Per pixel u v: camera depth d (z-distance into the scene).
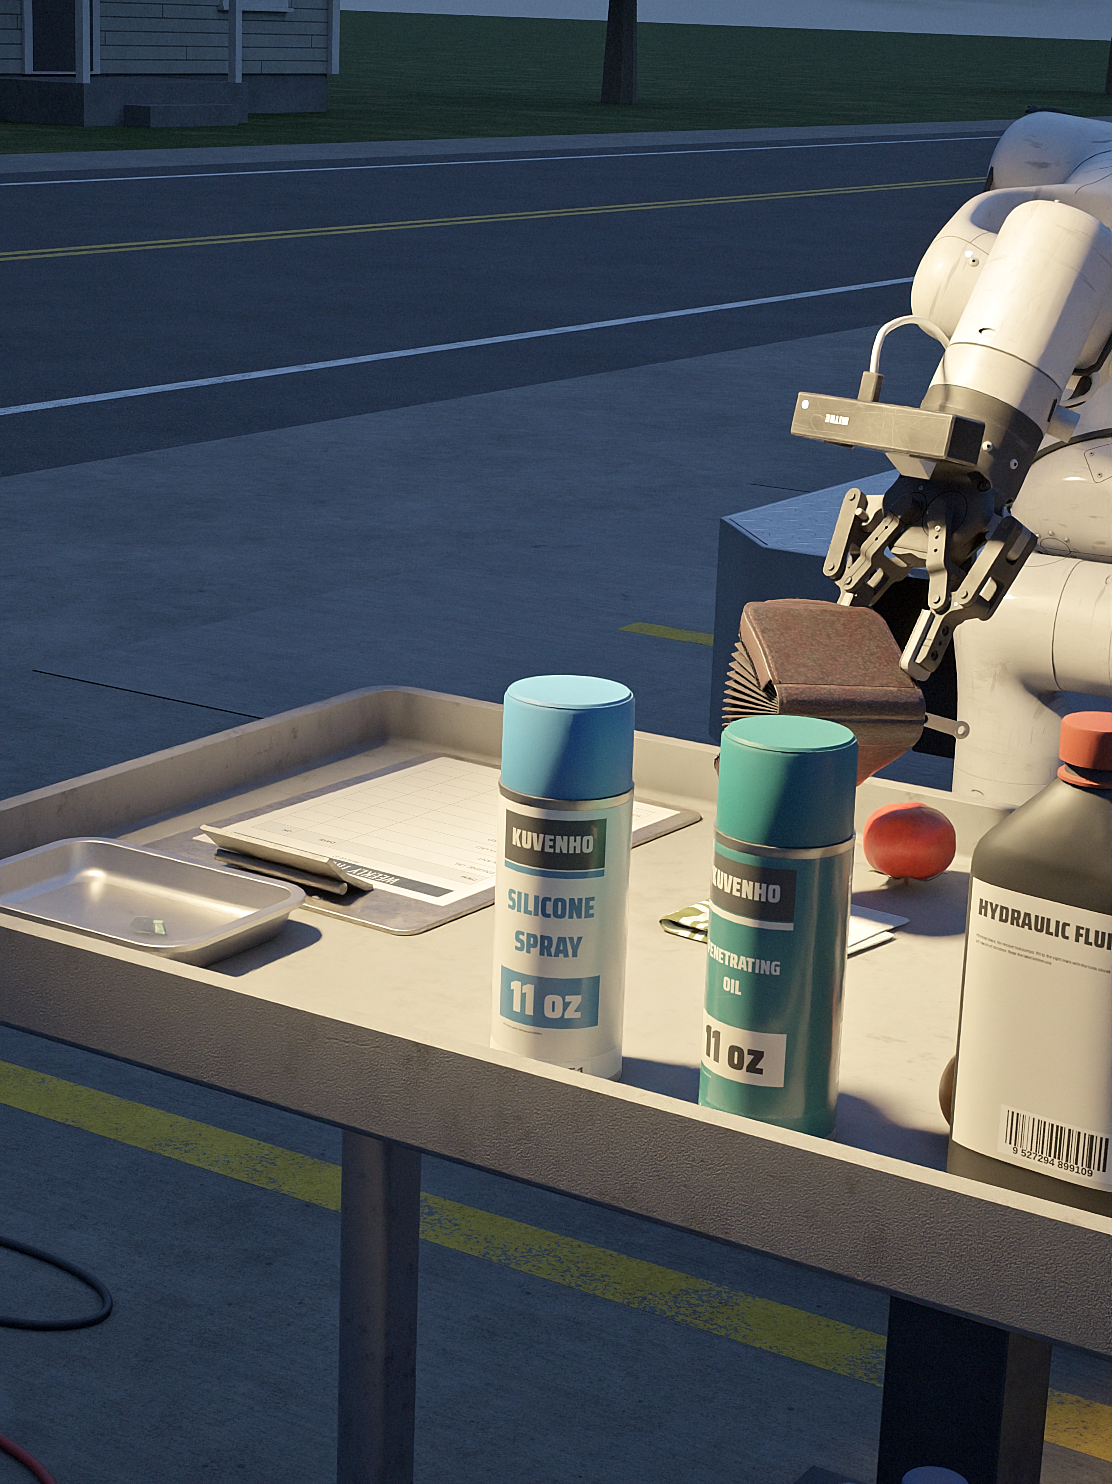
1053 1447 2.590
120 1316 2.778
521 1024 1.321
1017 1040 1.179
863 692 1.561
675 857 1.708
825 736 1.237
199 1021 1.358
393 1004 1.440
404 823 1.745
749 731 1.241
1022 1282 1.133
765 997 1.243
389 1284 2.016
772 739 1.228
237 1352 2.713
